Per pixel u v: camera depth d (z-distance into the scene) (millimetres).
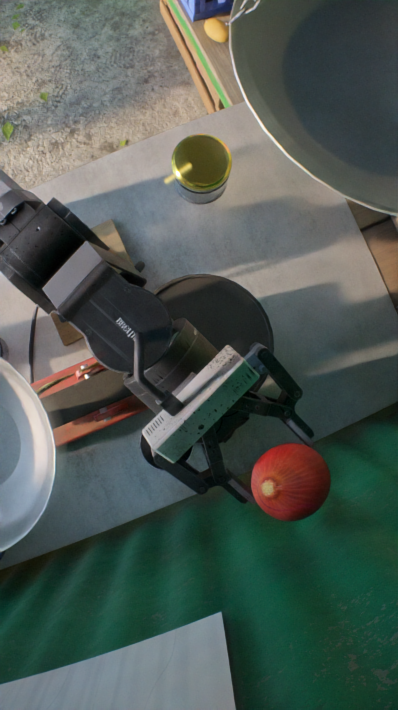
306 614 370
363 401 839
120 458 834
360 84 403
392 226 850
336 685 272
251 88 365
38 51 1672
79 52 1672
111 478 833
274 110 379
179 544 673
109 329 367
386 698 249
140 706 320
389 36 405
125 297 366
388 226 850
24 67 1670
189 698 311
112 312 366
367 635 320
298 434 490
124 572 639
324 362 841
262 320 657
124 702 332
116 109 1665
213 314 657
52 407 723
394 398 839
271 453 477
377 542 438
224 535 653
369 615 340
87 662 414
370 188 379
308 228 848
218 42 1267
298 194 849
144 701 325
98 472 833
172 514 856
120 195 848
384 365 841
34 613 610
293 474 451
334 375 840
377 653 295
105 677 378
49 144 1660
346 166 397
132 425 836
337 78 403
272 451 479
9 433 647
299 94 402
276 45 394
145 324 372
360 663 291
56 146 1660
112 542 815
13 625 577
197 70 1599
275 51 394
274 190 849
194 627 412
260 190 849
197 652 369
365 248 847
